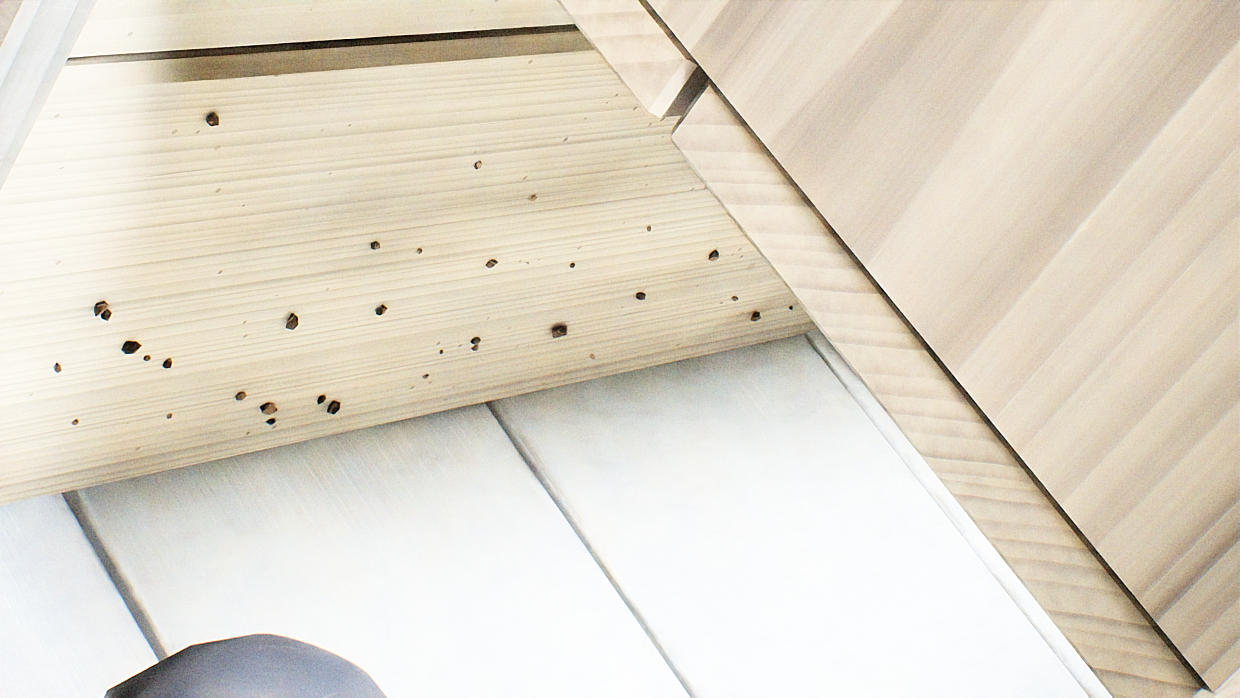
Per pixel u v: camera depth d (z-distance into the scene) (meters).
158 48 0.413
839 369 0.696
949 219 0.271
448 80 0.473
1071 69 0.260
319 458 0.567
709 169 0.295
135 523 0.526
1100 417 0.259
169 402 0.503
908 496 0.666
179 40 0.415
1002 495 0.269
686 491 0.623
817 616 0.612
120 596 0.510
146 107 0.423
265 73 0.437
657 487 0.618
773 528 0.629
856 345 0.281
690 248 0.593
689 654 0.579
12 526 0.510
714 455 0.639
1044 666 0.641
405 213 0.501
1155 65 0.253
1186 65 0.251
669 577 0.596
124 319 0.469
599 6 0.305
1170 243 0.253
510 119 0.498
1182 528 0.253
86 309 0.459
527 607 0.564
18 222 0.427
